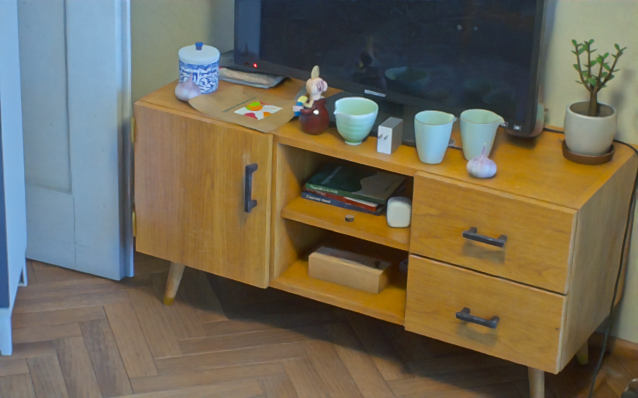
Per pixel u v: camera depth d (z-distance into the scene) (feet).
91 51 12.228
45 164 12.865
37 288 12.831
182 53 12.003
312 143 11.318
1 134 11.162
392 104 11.674
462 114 11.082
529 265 10.742
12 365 11.762
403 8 11.244
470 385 11.745
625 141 11.621
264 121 11.622
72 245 13.002
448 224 10.935
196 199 11.912
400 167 11.038
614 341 12.204
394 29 11.338
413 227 11.079
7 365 11.760
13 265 11.895
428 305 11.247
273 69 11.973
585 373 11.957
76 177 12.730
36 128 12.768
